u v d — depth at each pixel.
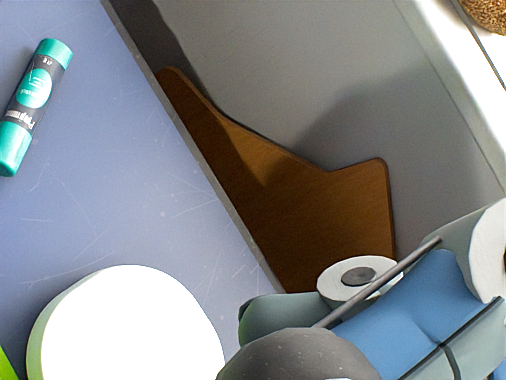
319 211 0.780
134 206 0.620
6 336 0.549
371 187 0.727
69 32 0.626
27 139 0.566
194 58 0.827
